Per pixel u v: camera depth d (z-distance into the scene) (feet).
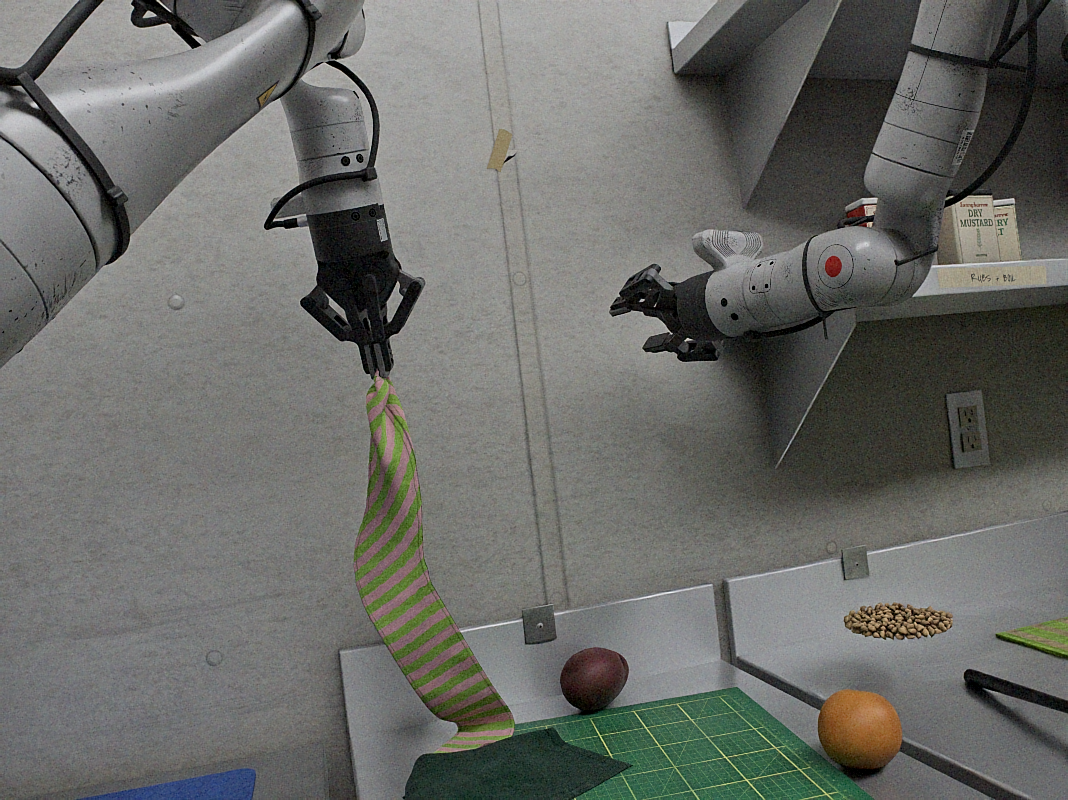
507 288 3.244
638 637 3.255
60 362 2.786
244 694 2.889
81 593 2.762
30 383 2.756
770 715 2.666
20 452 2.735
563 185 3.334
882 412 3.697
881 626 2.824
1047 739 2.226
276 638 2.931
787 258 2.388
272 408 2.974
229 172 2.978
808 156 3.668
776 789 2.151
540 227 3.297
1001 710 2.467
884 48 3.421
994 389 3.887
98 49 2.874
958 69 1.907
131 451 2.834
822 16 2.867
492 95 3.273
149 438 2.853
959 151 2.015
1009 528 3.801
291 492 2.975
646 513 3.351
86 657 2.754
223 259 2.956
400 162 3.155
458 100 3.233
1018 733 2.292
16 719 2.681
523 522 3.207
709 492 3.434
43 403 2.764
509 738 2.598
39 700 2.704
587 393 3.310
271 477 2.959
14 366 2.745
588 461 3.295
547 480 3.244
